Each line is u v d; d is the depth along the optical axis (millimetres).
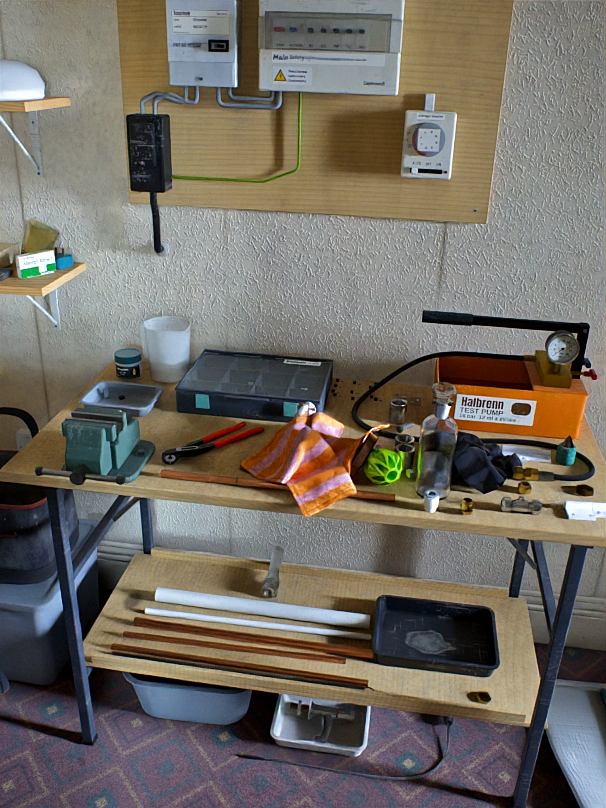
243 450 1569
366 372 1950
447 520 1354
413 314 1865
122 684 2023
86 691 1771
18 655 1963
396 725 1925
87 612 2191
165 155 1728
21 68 1622
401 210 1747
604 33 1545
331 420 1581
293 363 1864
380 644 1851
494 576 2157
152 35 1667
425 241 1785
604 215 1698
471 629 1909
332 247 1825
